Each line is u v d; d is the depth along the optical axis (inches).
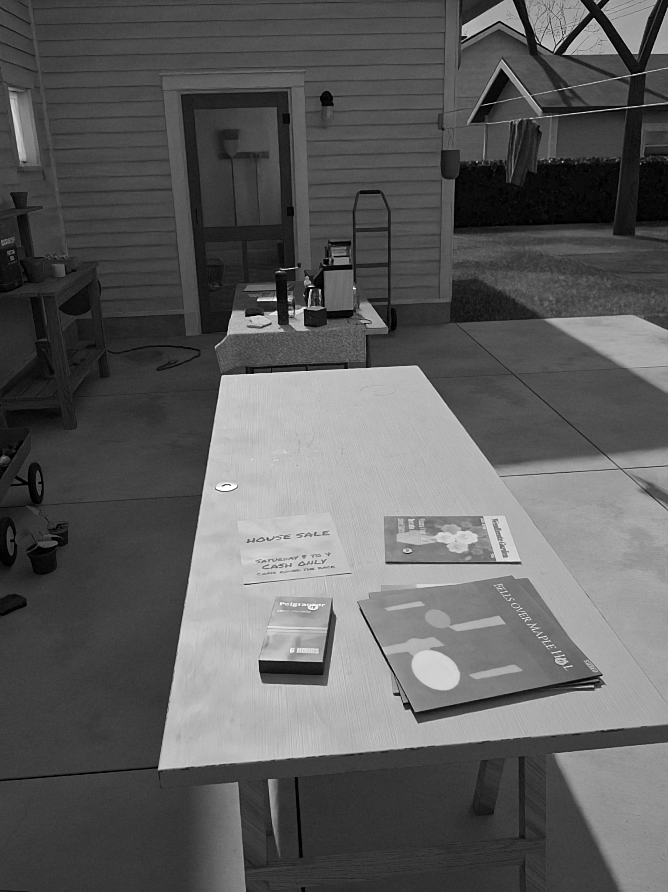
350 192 260.42
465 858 58.43
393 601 55.51
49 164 246.70
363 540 65.19
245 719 45.01
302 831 73.02
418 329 271.91
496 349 242.59
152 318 269.30
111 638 103.17
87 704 90.83
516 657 49.05
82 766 81.55
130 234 259.08
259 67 244.53
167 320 270.03
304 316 146.00
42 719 88.56
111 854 71.08
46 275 193.48
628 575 114.48
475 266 406.42
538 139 169.40
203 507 72.10
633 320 276.57
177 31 238.34
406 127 254.75
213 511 71.24
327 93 248.32
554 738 43.13
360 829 73.05
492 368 222.16
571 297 314.43
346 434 89.41
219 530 67.63
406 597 55.96
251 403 101.35
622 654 49.71
